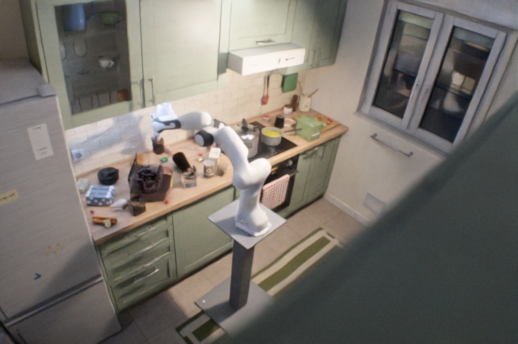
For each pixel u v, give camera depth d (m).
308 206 3.632
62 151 1.365
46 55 1.418
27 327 1.637
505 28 2.034
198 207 2.335
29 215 1.382
